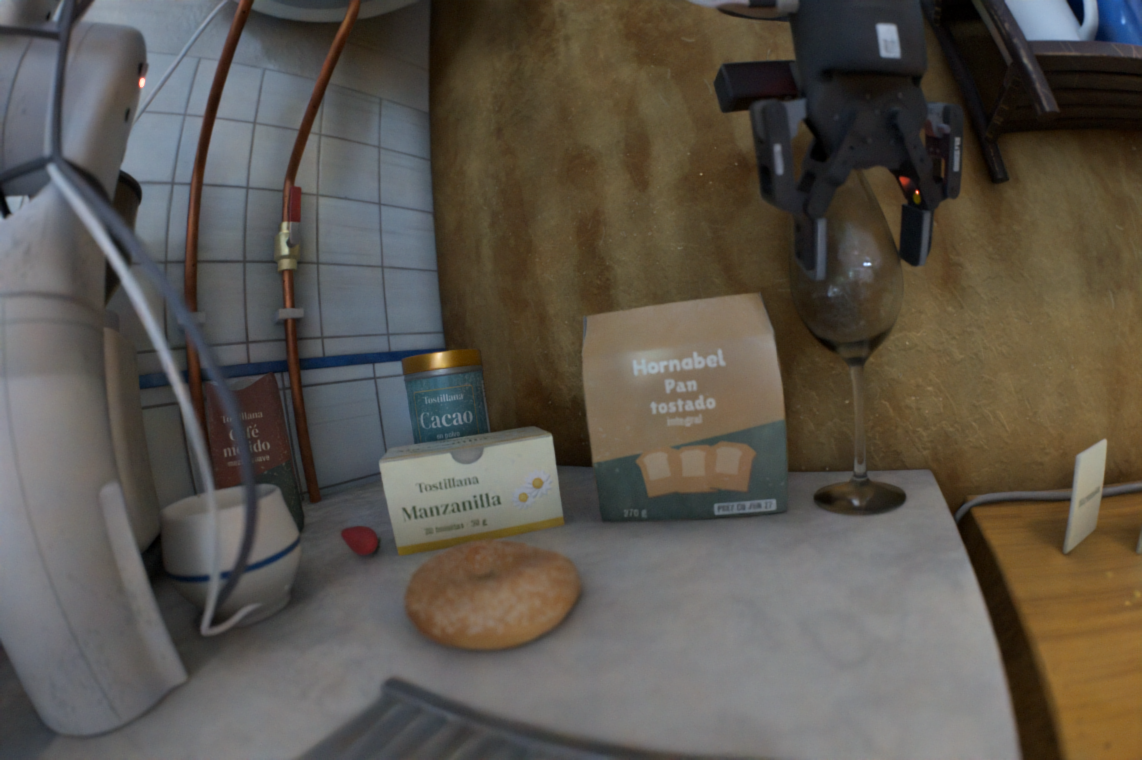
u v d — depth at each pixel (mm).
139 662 93
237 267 395
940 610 123
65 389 86
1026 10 101
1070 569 124
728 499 278
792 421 359
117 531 104
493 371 586
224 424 292
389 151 564
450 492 287
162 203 310
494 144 538
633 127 412
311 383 471
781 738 93
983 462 255
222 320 382
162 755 69
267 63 389
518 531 303
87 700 62
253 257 411
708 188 376
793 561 201
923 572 154
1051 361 210
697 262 395
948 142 164
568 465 525
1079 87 104
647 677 136
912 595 141
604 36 411
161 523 154
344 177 507
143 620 104
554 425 530
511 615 161
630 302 445
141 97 257
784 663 127
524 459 304
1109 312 167
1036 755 59
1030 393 225
